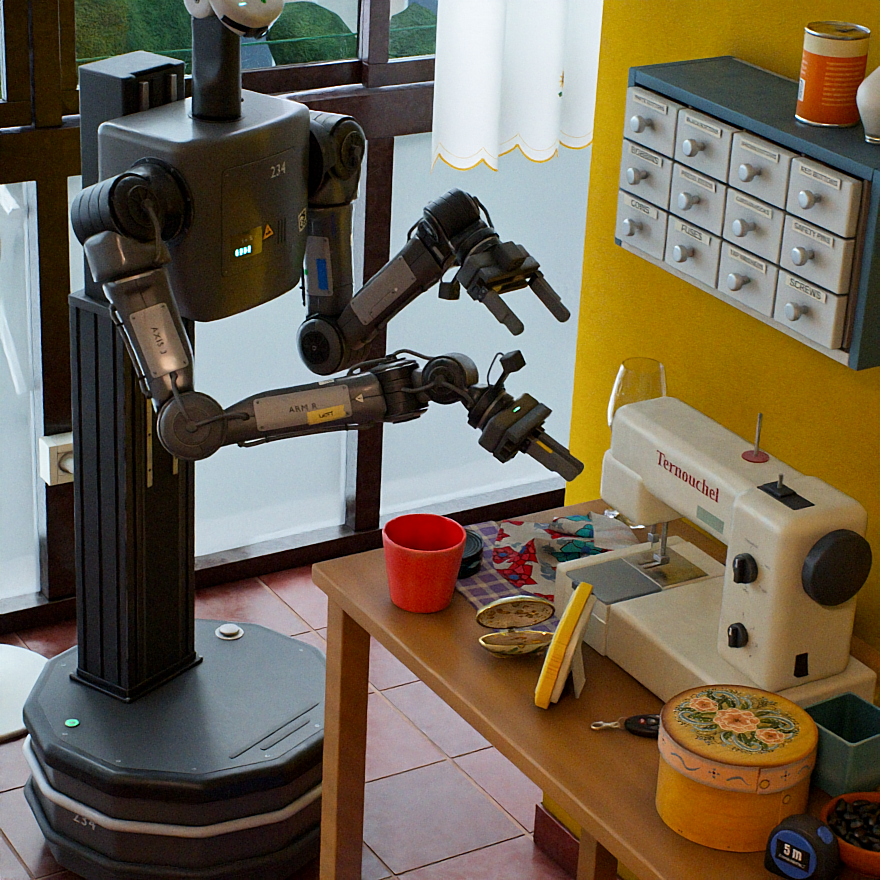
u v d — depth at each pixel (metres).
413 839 3.656
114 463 3.367
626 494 2.681
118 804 3.356
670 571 2.752
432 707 4.039
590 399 3.300
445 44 4.146
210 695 3.543
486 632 2.746
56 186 3.935
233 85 3.092
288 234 3.208
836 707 2.473
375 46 4.187
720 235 2.664
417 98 4.253
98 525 3.434
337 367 3.369
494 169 4.224
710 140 2.648
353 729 2.963
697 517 2.566
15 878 3.512
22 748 3.543
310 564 4.530
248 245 3.132
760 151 2.567
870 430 2.765
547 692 2.544
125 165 3.065
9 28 3.798
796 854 2.275
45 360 4.053
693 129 2.673
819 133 2.557
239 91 3.109
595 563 2.767
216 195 3.058
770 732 2.356
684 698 2.412
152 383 2.973
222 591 4.407
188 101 3.191
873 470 2.773
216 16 3.051
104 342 3.297
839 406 2.808
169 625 3.555
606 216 3.181
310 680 3.600
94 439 3.376
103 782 3.335
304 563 4.523
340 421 3.003
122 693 3.518
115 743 3.402
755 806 2.318
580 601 2.590
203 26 3.070
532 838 3.677
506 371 2.940
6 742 3.870
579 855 3.345
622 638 2.657
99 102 3.168
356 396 2.997
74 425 3.393
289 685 3.582
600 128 3.156
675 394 3.110
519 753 2.504
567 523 2.998
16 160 3.871
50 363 4.060
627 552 2.796
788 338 2.872
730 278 2.624
